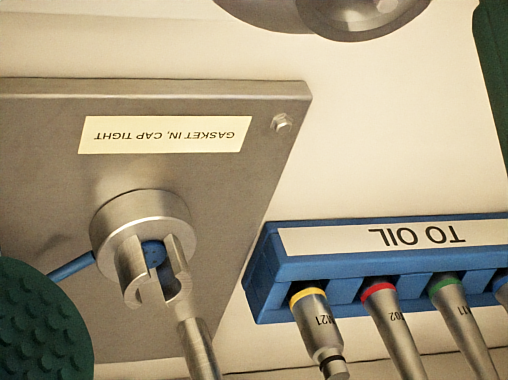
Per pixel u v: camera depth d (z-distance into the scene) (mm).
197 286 581
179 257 503
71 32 448
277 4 225
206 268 571
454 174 594
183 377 666
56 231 516
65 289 551
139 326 592
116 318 581
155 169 505
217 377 577
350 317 612
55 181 492
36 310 181
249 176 527
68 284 548
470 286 625
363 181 575
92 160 489
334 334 556
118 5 406
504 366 742
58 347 181
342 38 227
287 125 501
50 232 516
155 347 611
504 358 747
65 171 489
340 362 549
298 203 573
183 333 595
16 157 474
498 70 111
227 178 524
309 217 585
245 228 556
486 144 582
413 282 604
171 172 509
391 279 605
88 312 570
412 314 689
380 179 578
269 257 571
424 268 597
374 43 503
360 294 595
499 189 616
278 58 492
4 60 448
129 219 501
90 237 520
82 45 455
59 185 494
